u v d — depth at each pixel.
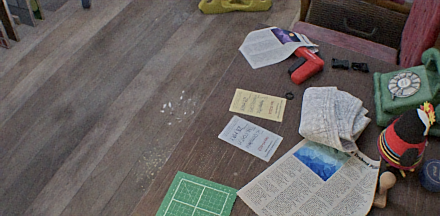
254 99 0.917
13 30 2.407
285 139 0.838
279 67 0.996
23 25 2.620
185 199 0.733
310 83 0.957
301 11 1.761
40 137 1.923
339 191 0.748
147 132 1.960
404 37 1.463
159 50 2.402
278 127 0.860
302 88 0.945
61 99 2.110
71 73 2.259
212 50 2.406
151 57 2.357
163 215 0.709
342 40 1.689
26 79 2.225
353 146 0.791
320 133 0.793
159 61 2.331
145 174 1.791
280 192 0.747
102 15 2.677
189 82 2.210
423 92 0.808
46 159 1.831
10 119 2.003
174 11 2.701
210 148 0.819
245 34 2.523
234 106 0.901
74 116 2.026
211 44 2.447
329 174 0.776
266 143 0.829
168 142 1.920
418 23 1.230
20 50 2.419
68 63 2.322
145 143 1.913
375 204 0.714
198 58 2.353
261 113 0.887
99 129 1.968
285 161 0.798
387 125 0.792
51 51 2.405
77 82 2.205
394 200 0.732
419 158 0.731
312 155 0.808
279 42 1.066
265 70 0.987
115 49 2.410
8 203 1.651
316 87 0.909
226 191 0.746
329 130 0.786
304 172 0.779
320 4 1.794
